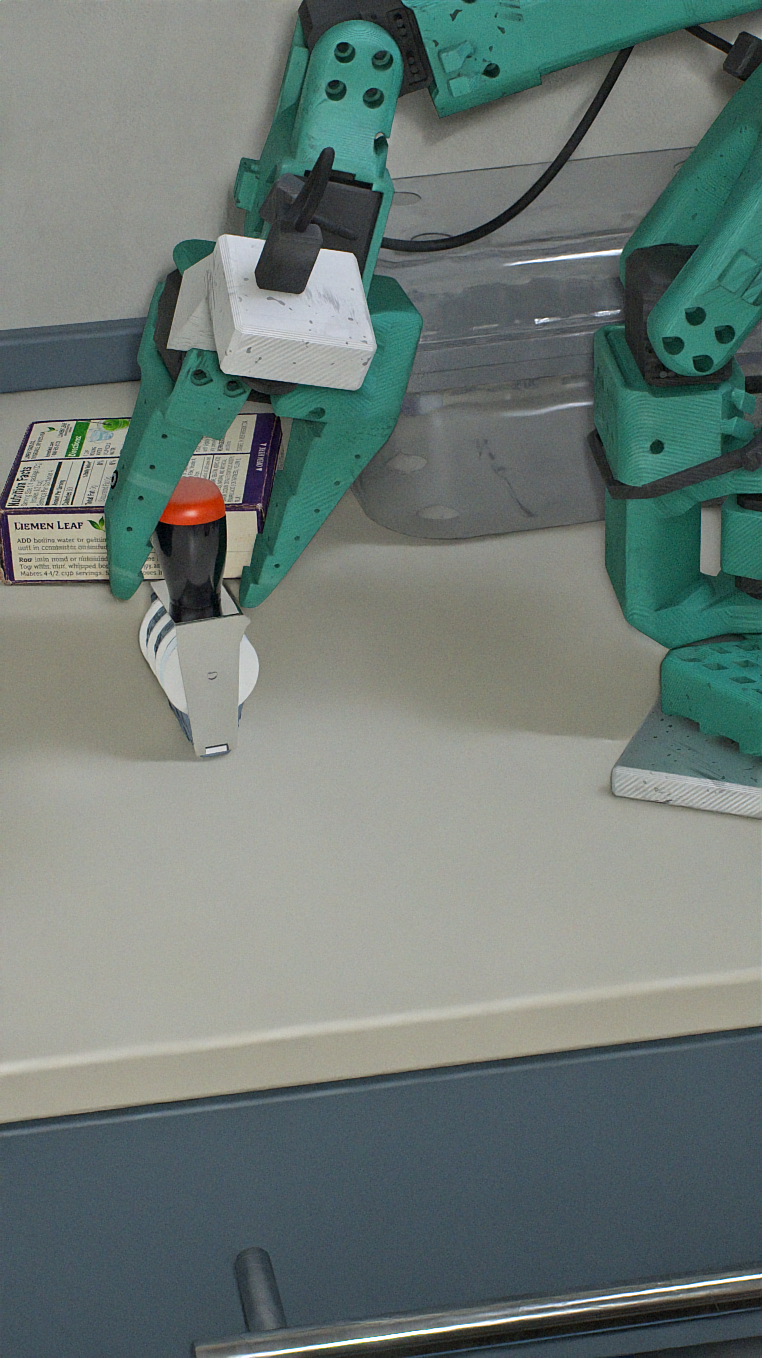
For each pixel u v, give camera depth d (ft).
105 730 3.100
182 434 2.867
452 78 2.692
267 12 3.890
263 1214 2.715
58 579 3.382
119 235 3.983
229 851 2.889
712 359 2.825
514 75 2.707
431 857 2.869
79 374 3.869
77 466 3.432
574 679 3.167
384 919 2.778
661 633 2.991
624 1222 2.789
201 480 2.978
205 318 2.712
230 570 3.365
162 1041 2.621
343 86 2.713
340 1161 2.705
